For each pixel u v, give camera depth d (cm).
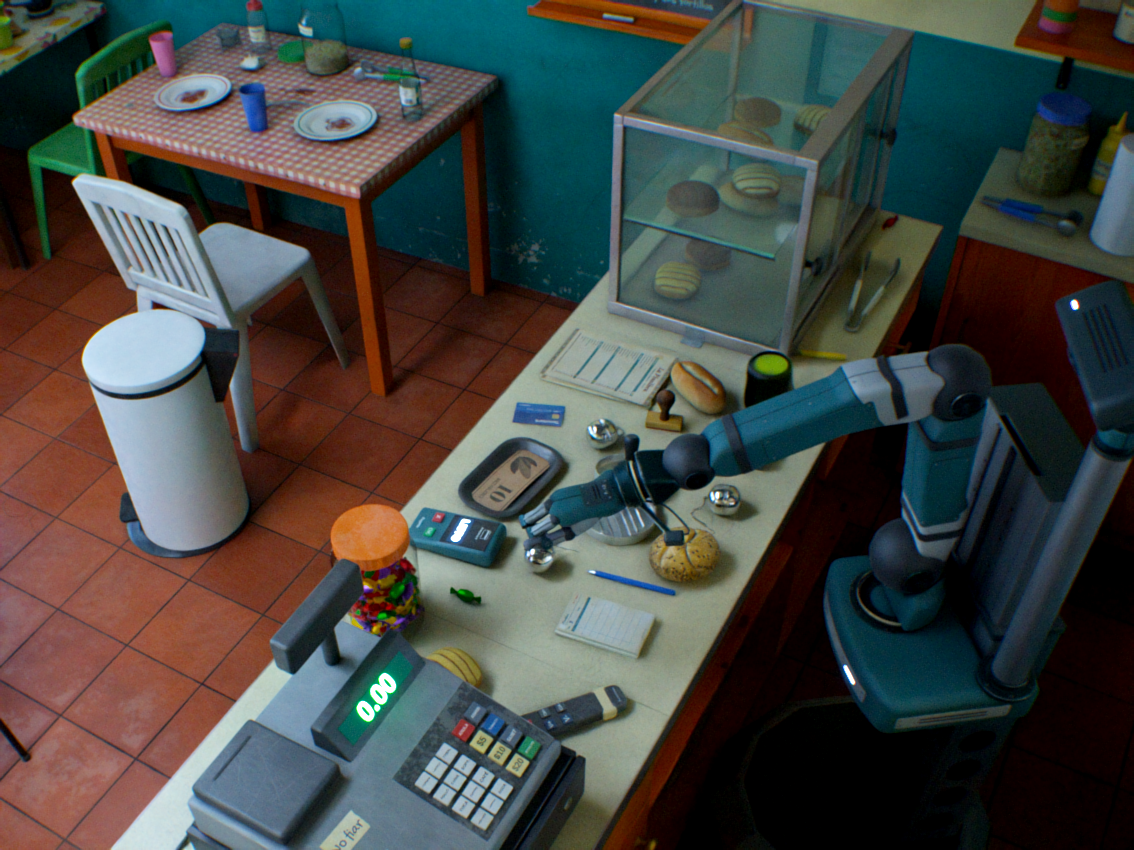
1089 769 254.3
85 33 403.8
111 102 342.1
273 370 368.6
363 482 331.7
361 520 166.2
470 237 372.3
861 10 269.3
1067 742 259.5
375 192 312.9
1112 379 120.8
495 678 169.8
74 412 361.8
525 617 177.0
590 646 172.5
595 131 333.5
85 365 280.0
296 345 376.5
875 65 203.2
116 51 352.7
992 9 252.8
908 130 283.6
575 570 182.6
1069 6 228.0
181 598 306.9
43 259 423.4
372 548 162.4
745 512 188.5
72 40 421.7
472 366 363.3
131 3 393.4
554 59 324.0
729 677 264.2
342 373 365.2
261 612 301.9
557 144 343.6
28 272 418.3
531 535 159.4
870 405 146.4
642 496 156.6
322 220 418.8
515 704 166.5
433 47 342.5
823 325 219.9
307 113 323.2
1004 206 252.6
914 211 297.6
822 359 213.1
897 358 148.6
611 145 333.9
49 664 294.8
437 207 385.8
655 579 180.3
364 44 354.9
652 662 169.8
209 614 302.6
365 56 350.1
